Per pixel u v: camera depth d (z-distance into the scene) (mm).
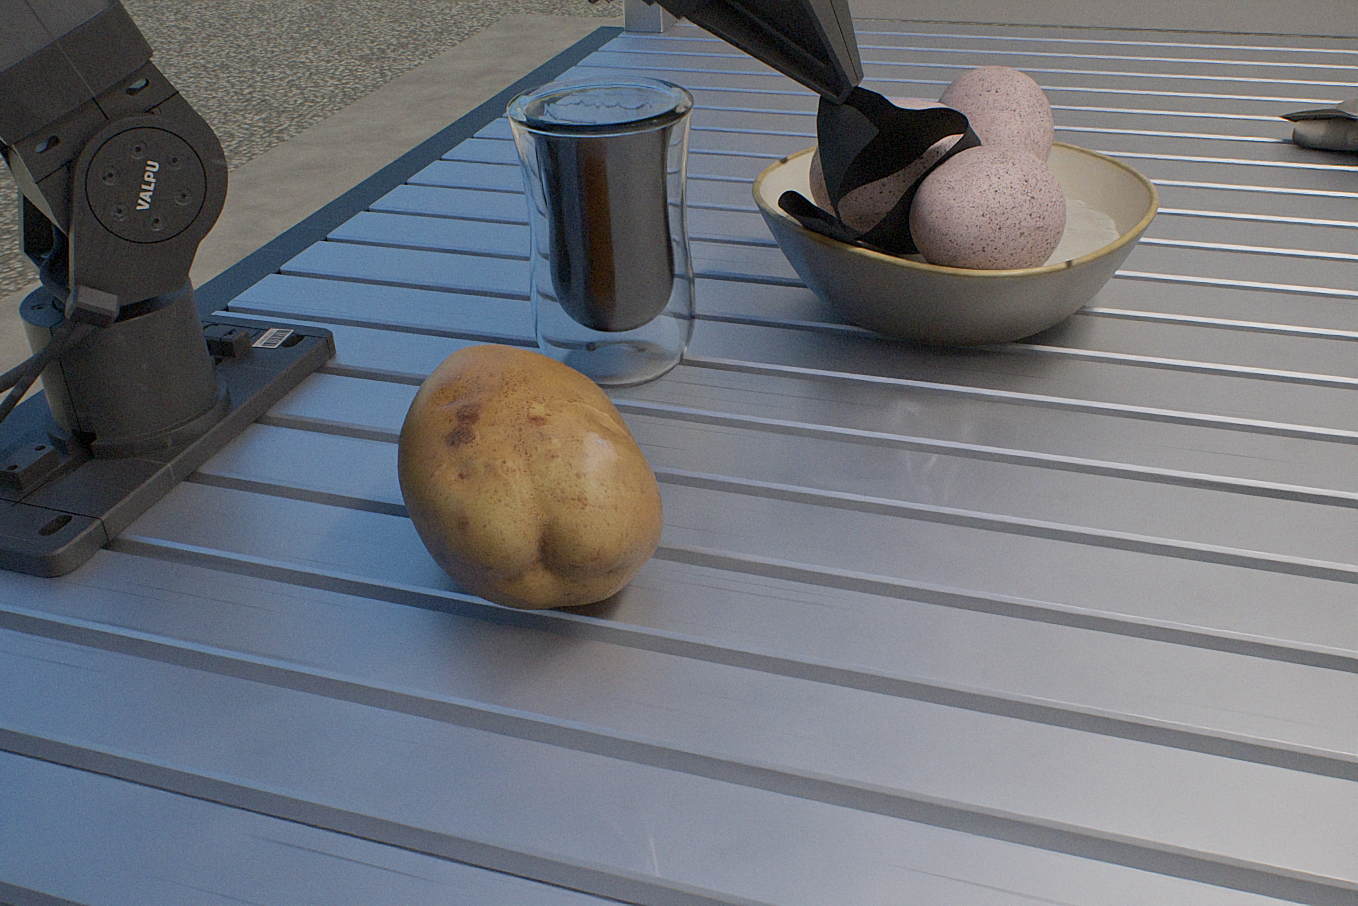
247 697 401
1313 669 396
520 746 379
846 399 552
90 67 445
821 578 451
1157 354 578
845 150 533
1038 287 535
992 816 352
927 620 422
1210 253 673
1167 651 405
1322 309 611
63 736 389
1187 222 711
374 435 547
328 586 460
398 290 668
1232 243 684
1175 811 349
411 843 360
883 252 597
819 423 535
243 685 406
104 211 463
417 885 336
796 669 411
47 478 500
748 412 545
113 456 509
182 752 382
